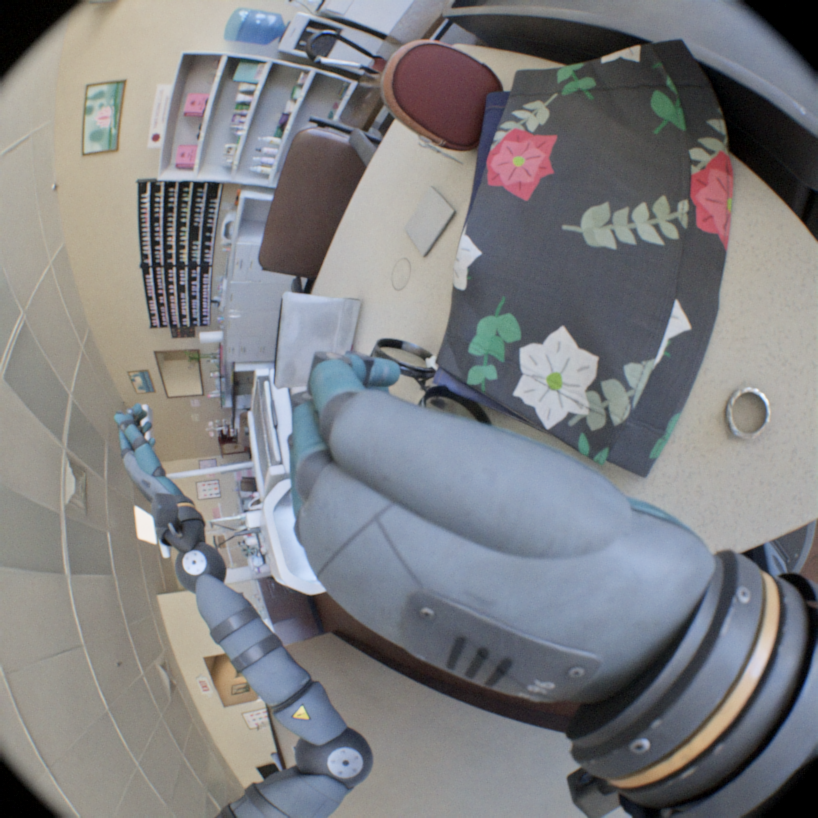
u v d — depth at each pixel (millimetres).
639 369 104
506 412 169
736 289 69
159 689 1850
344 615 3010
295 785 116
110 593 1832
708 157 53
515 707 1007
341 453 60
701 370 90
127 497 3159
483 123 137
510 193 136
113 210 1314
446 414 61
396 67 102
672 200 74
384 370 123
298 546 642
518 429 179
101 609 1516
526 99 107
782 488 57
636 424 111
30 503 927
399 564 53
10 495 708
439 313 229
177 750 1282
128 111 690
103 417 2611
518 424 179
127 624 1930
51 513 1189
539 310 140
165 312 2613
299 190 638
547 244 129
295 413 103
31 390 1061
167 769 863
